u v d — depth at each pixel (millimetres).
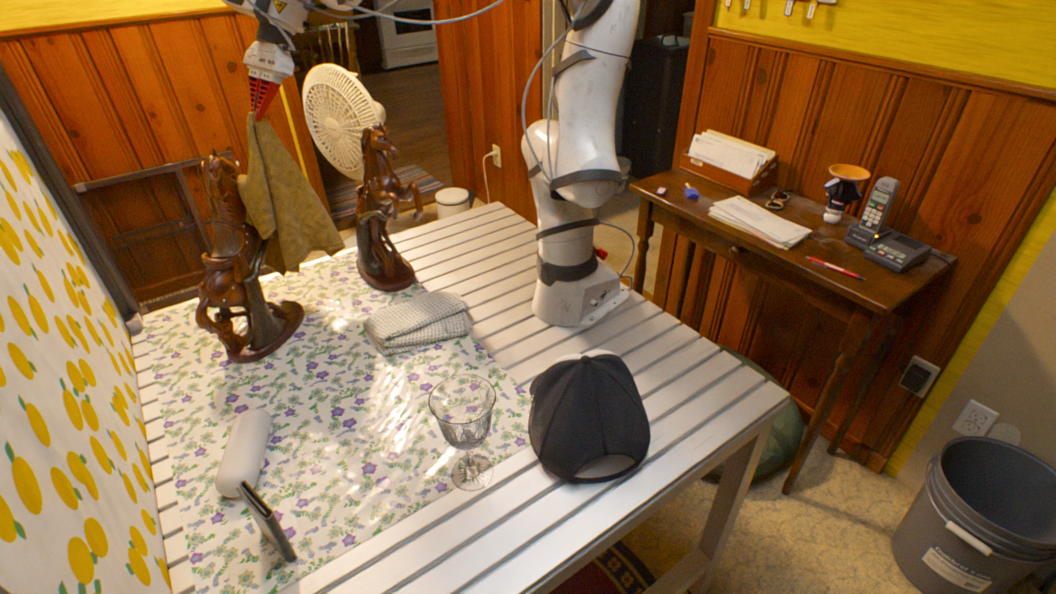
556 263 1053
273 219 996
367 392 977
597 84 862
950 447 1355
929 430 1534
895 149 1334
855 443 1723
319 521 772
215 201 944
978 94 1159
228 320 1025
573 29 833
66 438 577
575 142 883
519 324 1131
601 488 811
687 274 2012
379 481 825
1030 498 1328
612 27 823
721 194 1595
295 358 1054
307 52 4785
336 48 5598
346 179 3614
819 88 1437
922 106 1253
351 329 1124
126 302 1121
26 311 617
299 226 1039
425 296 1175
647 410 934
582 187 881
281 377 1012
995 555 1202
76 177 2148
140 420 911
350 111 2218
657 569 1467
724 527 1176
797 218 1469
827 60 1388
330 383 997
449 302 1138
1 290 572
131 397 918
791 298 1743
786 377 1878
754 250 1370
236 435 850
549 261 1060
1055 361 1227
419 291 1232
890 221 1406
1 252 616
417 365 1033
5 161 774
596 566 1470
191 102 2255
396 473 836
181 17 2096
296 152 2609
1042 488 1298
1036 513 1314
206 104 2290
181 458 864
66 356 686
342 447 878
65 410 607
